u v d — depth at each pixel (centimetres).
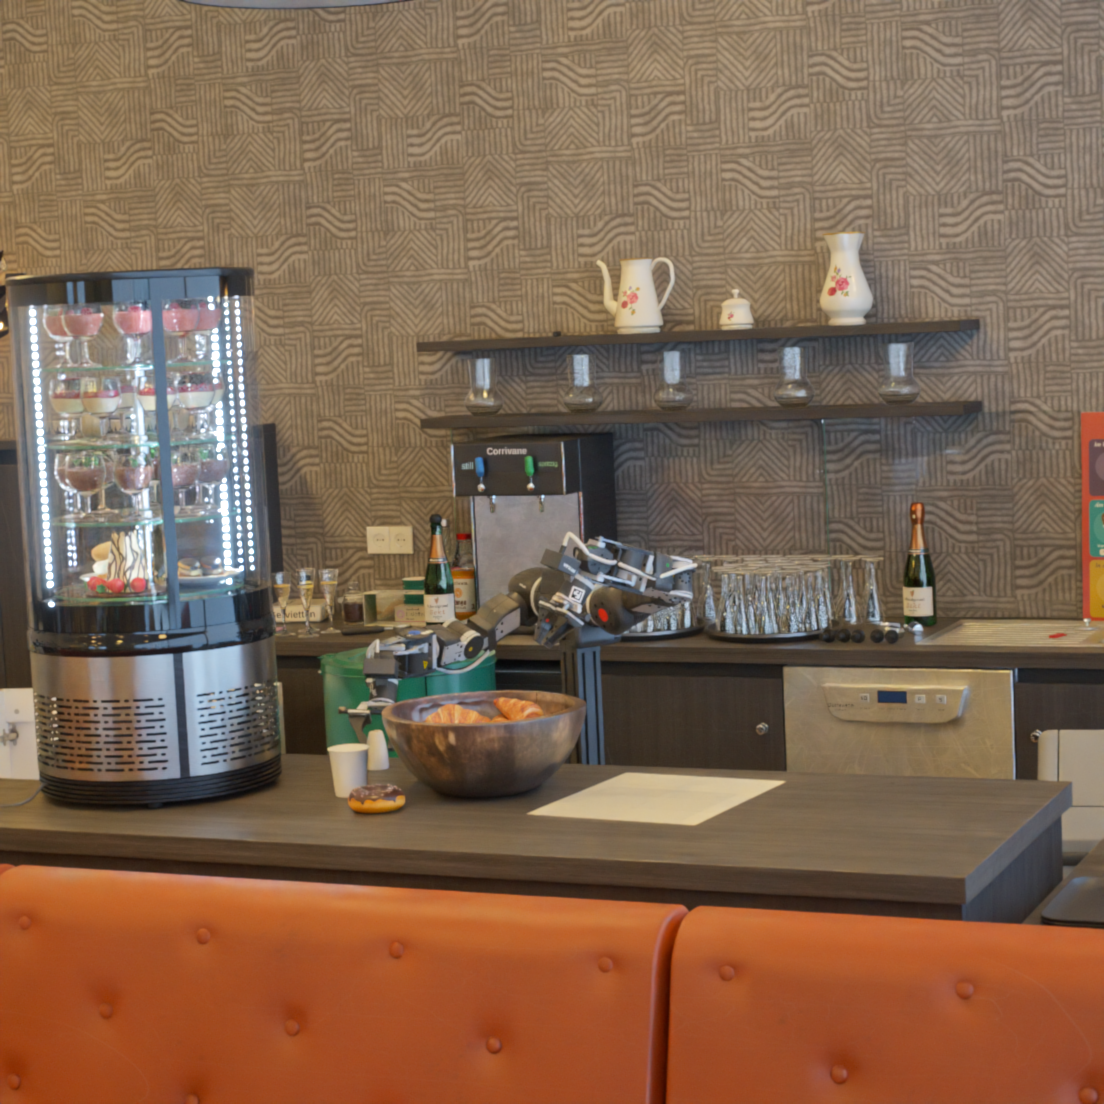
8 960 362.1
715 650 643.7
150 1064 349.7
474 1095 329.2
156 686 470.2
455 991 332.3
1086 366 658.2
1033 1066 300.1
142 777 471.6
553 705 489.0
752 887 403.9
